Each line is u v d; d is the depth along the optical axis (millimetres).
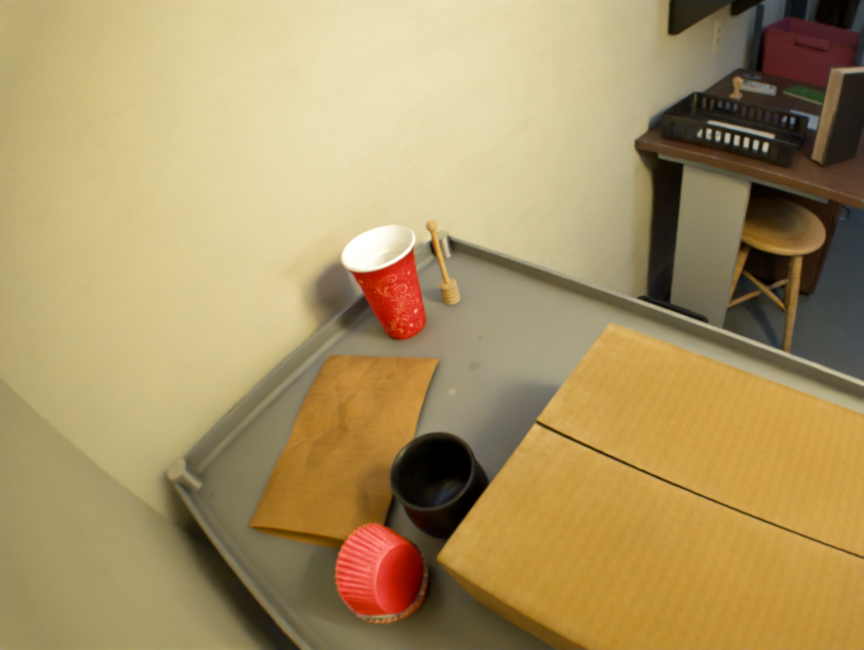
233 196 362
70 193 220
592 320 520
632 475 280
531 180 820
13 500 133
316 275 489
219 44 289
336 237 498
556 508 264
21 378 211
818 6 2960
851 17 2848
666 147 1112
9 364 200
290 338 480
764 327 1736
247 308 416
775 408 314
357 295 557
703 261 1332
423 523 307
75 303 246
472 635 290
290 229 437
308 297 488
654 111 1189
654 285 1693
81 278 246
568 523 257
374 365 459
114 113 231
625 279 1426
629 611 221
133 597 183
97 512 220
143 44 230
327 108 422
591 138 953
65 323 240
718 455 289
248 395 409
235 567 284
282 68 356
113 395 294
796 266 1384
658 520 259
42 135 186
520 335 504
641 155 1215
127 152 253
